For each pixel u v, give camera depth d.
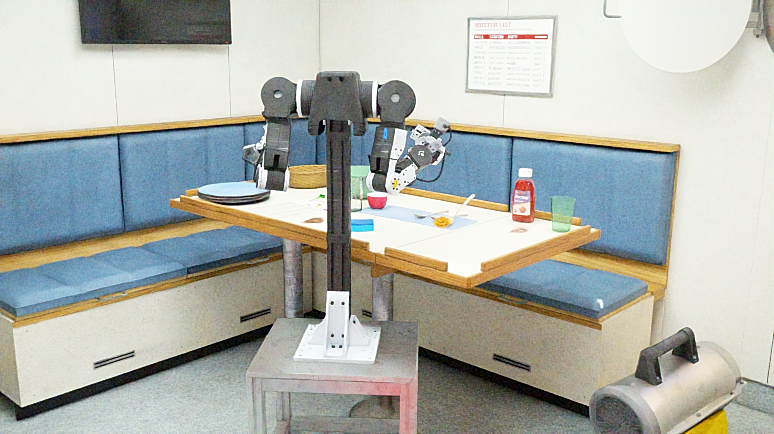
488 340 2.920
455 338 3.033
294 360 2.041
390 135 1.953
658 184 2.826
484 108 3.407
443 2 3.466
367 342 2.117
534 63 3.187
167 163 3.412
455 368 3.126
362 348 2.105
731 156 2.713
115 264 2.979
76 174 3.103
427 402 2.830
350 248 2.109
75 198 3.122
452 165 3.487
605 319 2.607
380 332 2.250
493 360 2.919
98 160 3.158
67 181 3.077
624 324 2.709
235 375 3.045
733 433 2.622
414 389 1.953
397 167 2.005
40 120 3.038
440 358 3.174
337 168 2.010
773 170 2.625
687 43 2.539
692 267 2.875
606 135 3.027
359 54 3.879
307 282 3.536
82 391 2.832
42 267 2.925
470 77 3.421
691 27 2.528
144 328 2.928
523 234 2.344
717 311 2.837
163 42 3.294
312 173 3.000
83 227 3.160
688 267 2.886
